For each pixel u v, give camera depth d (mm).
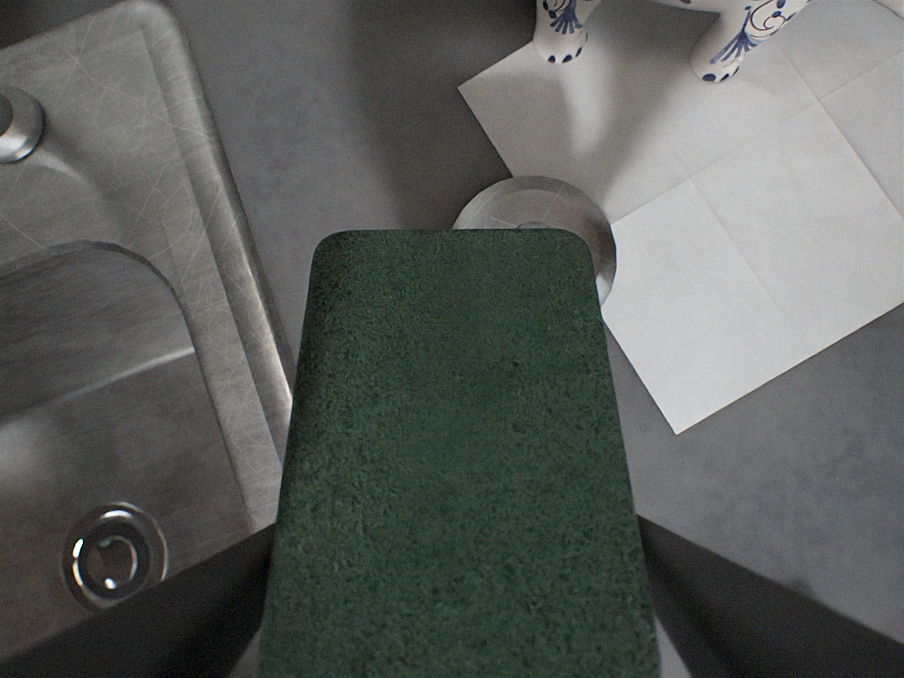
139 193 216
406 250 114
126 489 404
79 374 383
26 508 409
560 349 103
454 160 209
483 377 100
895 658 54
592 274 112
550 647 79
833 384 192
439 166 209
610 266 194
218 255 210
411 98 213
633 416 196
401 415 96
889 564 186
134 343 360
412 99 212
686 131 202
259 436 204
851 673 52
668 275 199
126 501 403
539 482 91
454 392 98
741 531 190
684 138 202
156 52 219
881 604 185
